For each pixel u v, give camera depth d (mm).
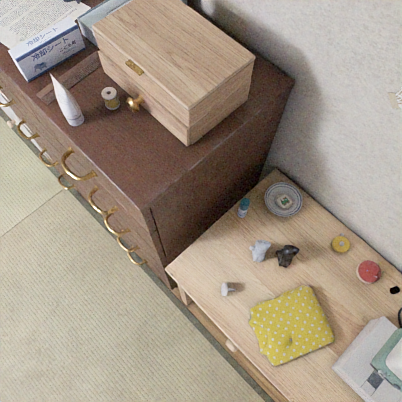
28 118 1166
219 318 974
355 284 1015
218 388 1534
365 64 668
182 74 666
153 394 1520
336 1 622
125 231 1164
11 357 1560
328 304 993
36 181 1880
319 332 939
